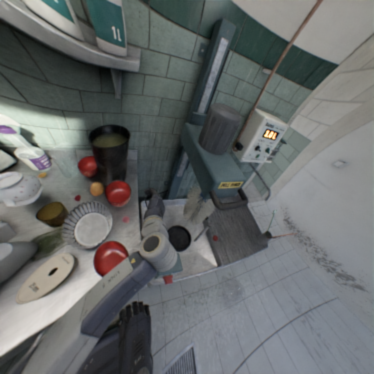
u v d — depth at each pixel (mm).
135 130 727
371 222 1209
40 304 339
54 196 529
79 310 196
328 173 1380
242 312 1053
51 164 626
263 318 1072
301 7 523
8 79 457
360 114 1248
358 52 715
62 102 514
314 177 1490
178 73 569
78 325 182
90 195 595
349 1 572
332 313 1289
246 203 446
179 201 1185
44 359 176
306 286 1367
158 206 402
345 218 1297
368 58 1285
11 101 492
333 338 1175
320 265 1463
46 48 419
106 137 619
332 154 1357
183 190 1237
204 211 596
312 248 1507
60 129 588
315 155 1476
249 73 627
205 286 1139
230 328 971
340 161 1288
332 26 602
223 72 606
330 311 1293
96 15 311
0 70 445
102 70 477
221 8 445
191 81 610
